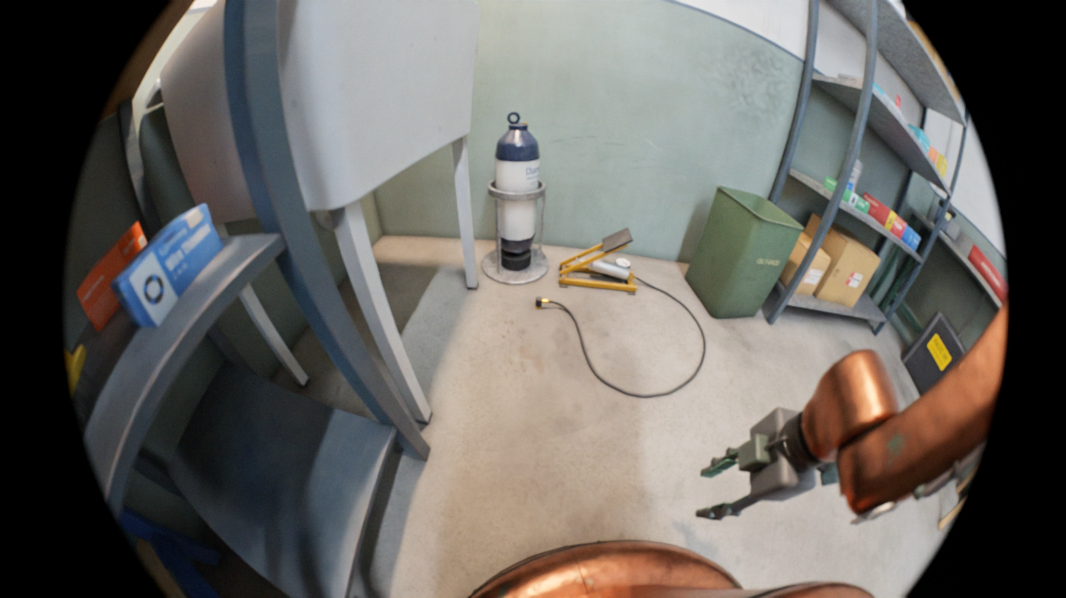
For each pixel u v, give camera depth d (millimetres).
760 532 380
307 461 326
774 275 799
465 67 471
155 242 79
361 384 322
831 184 620
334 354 282
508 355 780
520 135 747
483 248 1187
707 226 920
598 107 828
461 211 775
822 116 600
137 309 64
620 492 508
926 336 518
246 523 203
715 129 797
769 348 821
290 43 123
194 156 182
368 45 192
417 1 223
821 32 348
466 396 676
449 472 528
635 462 559
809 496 407
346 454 353
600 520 463
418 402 550
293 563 192
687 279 1079
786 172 787
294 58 137
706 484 501
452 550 401
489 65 754
